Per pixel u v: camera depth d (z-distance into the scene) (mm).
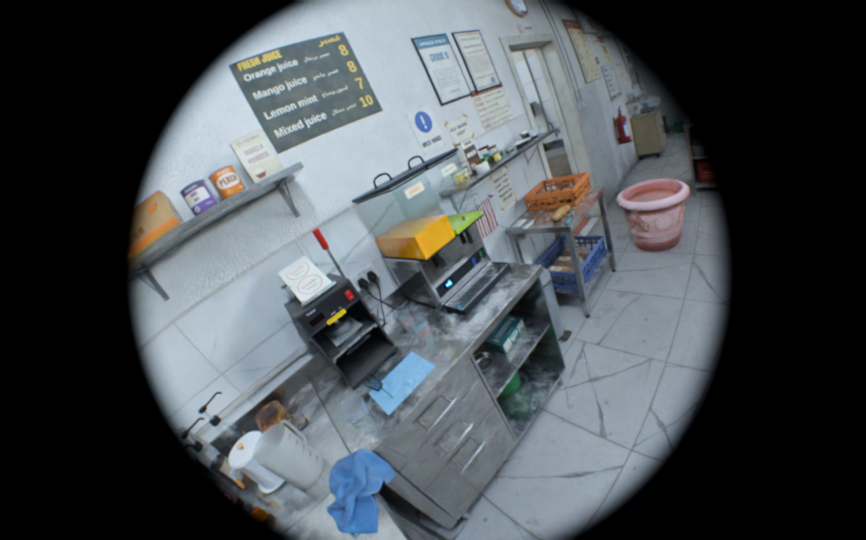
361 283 1330
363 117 1318
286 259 1172
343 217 1312
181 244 923
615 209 3116
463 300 1209
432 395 901
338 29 1183
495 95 1885
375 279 1442
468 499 1132
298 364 1236
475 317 1121
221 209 835
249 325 1098
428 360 1025
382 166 1411
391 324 1385
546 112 3307
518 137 2079
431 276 1194
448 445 1013
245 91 989
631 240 2474
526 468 1290
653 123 3569
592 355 1678
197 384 979
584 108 2781
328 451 840
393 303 1503
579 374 1611
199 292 975
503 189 2010
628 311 1820
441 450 993
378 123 1374
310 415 1040
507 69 1952
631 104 3912
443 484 1020
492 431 1177
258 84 1015
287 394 1196
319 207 1239
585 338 1817
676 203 1823
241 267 1065
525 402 1489
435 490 996
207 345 1001
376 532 553
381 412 900
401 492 893
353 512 596
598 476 1093
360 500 625
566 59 2516
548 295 1743
